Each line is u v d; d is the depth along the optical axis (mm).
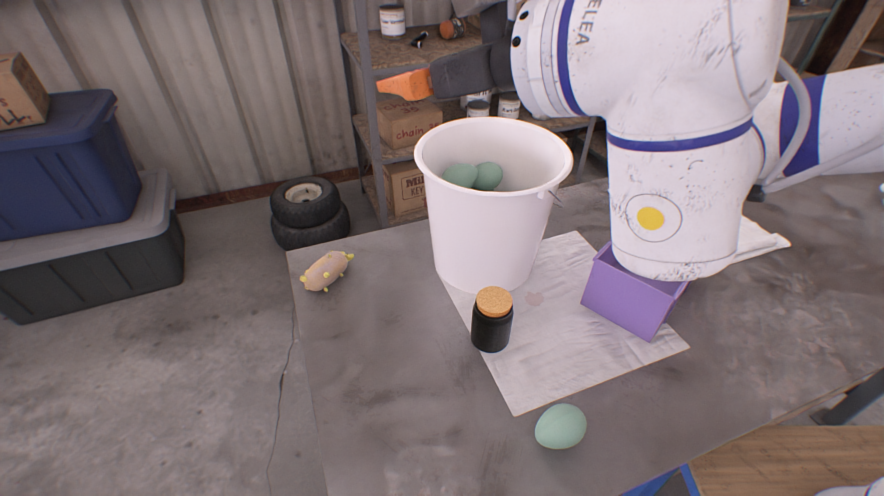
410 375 720
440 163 862
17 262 1616
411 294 857
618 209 360
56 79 1912
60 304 1854
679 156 301
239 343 1782
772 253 956
